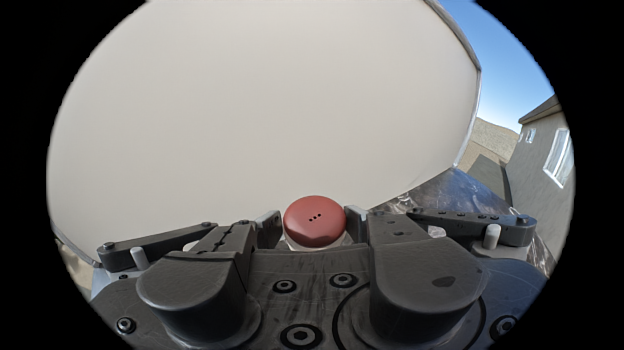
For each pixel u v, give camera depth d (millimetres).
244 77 110
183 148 125
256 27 71
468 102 338
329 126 188
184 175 143
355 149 234
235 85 111
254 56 97
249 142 159
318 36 99
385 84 173
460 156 583
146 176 114
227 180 175
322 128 186
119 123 60
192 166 142
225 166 163
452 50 142
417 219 51
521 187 922
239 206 209
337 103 170
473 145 5034
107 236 88
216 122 128
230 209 205
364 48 123
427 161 403
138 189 113
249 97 126
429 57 152
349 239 316
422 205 397
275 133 165
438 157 440
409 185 440
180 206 161
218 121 128
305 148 195
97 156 50
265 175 196
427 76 186
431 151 376
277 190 221
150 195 128
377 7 64
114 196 89
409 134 272
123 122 63
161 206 145
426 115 259
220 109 121
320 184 251
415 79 183
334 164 235
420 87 199
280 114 153
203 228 51
